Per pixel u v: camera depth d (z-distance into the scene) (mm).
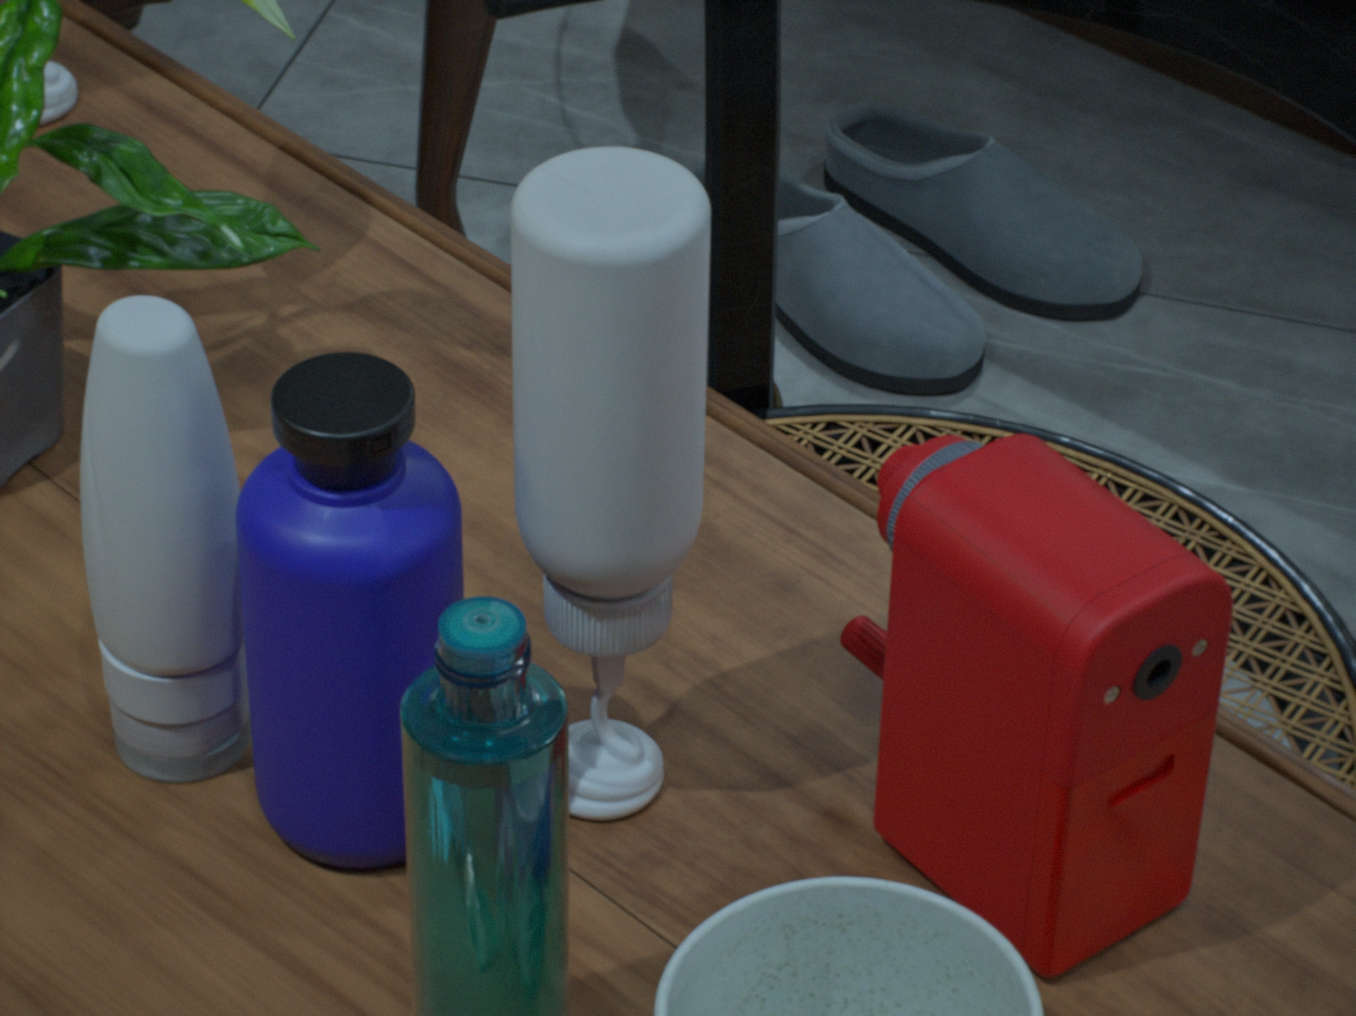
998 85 2807
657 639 1025
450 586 993
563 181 951
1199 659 967
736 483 1185
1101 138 2750
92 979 1006
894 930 941
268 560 975
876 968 951
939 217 2596
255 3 1092
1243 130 2763
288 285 1270
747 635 1126
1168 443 2452
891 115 2678
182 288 1268
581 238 929
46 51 1085
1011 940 1010
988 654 966
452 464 1191
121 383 986
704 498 1179
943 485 975
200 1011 997
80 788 1067
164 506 1002
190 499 1004
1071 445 1699
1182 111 2783
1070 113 2777
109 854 1046
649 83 2802
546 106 2774
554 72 2813
